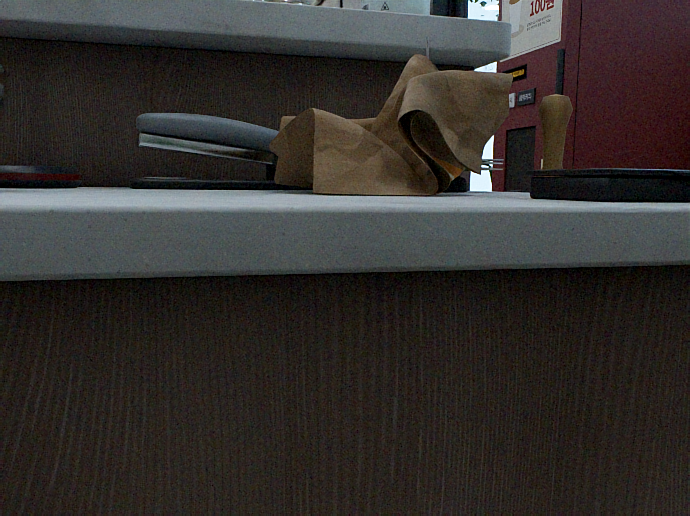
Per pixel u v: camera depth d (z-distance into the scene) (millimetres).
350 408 222
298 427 218
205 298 205
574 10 1409
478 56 635
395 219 197
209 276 205
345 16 577
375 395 224
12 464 196
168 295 202
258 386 213
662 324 251
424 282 223
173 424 207
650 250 221
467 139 385
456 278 226
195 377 207
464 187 552
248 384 212
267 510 219
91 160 603
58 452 199
